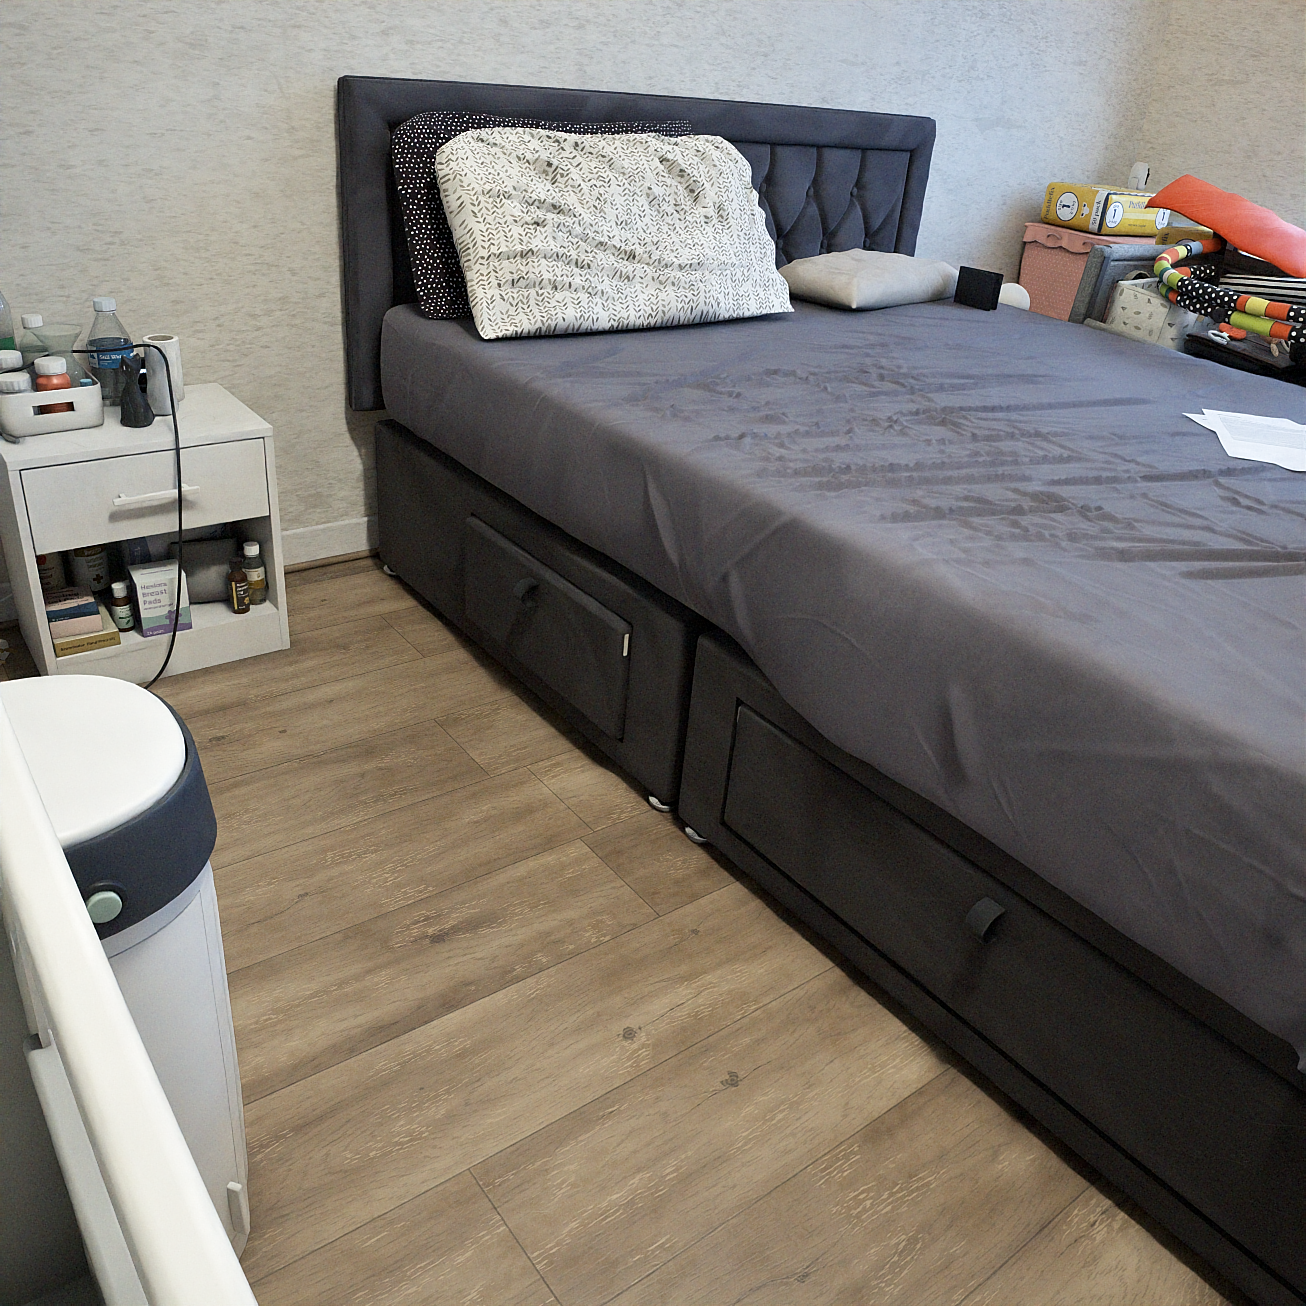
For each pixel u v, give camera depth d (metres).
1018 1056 1.160
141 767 0.721
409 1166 1.082
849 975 1.370
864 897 1.301
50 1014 0.182
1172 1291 1.022
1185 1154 1.014
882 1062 1.251
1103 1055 1.068
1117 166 3.402
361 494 2.294
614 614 1.599
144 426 1.720
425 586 2.115
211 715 1.759
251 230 1.930
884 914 1.279
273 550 1.871
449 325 1.912
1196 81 3.232
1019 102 3.001
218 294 1.944
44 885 0.205
